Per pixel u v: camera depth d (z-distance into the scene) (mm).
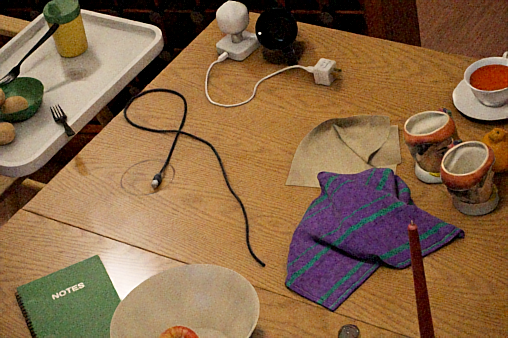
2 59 2887
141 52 2786
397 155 2436
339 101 2592
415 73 2618
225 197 2435
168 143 2586
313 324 2158
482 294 2143
